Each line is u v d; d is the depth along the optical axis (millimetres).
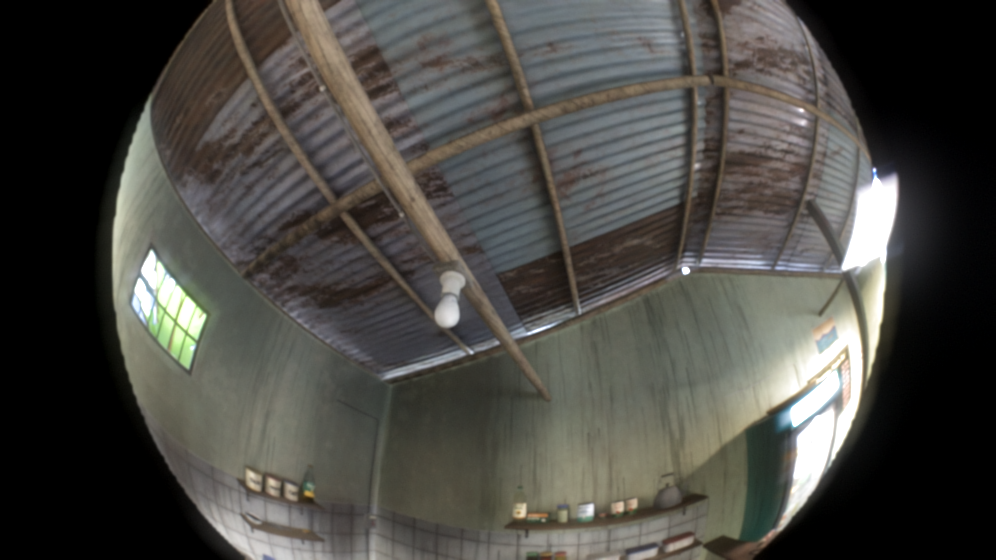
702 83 901
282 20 486
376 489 1620
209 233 972
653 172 1387
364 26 672
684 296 1931
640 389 1640
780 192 1189
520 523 1170
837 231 950
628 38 853
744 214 1493
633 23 796
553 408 1774
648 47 883
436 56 836
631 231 1707
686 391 1489
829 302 980
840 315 927
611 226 1632
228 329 964
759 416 1080
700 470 1084
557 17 779
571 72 960
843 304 938
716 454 1099
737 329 1566
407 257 1467
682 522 870
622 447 1430
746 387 1270
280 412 1147
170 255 606
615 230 1675
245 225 1050
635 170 1356
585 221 1550
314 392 1468
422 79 890
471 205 1341
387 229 1315
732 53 759
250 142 796
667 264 2072
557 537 1127
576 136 1174
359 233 1234
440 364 2213
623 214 1572
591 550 982
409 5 665
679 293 1965
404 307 1754
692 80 896
